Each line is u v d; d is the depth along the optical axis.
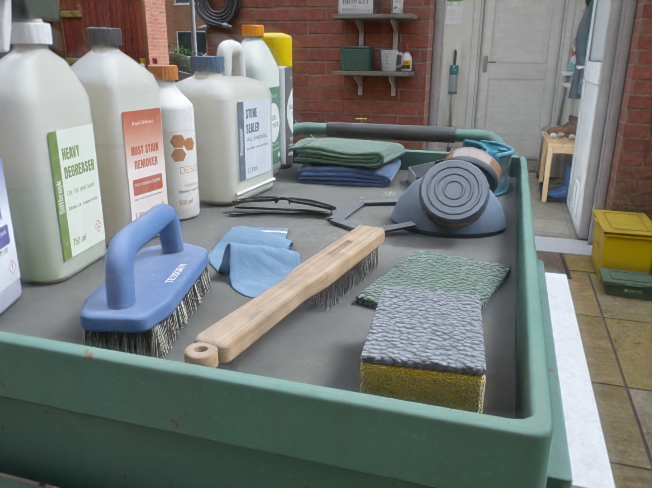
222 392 0.321
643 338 2.390
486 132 1.121
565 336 0.495
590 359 2.221
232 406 0.321
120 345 0.405
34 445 0.420
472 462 0.288
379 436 0.299
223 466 0.373
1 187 0.473
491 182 0.764
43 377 0.358
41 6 0.513
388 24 3.349
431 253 0.611
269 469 0.363
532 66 6.234
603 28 3.670
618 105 3.317
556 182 4.987
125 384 0.340
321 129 1.211
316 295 0.493
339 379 0.388
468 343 0.344
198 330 0.455
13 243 0.492
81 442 0.405
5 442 0.428
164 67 0.705
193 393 0.327
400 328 0.362
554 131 4.861
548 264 3.185
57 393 0.358
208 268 0.586
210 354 0.343
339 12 3.285
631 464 1.650
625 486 1.563
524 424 0.280
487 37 6.280
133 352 0.404
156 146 0.657
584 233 3.651
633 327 2.487
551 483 0.316
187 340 0.439
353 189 0.937
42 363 0.354
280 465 0.359
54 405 0.362
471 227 0.688
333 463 0.313
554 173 5.380
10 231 0.487
